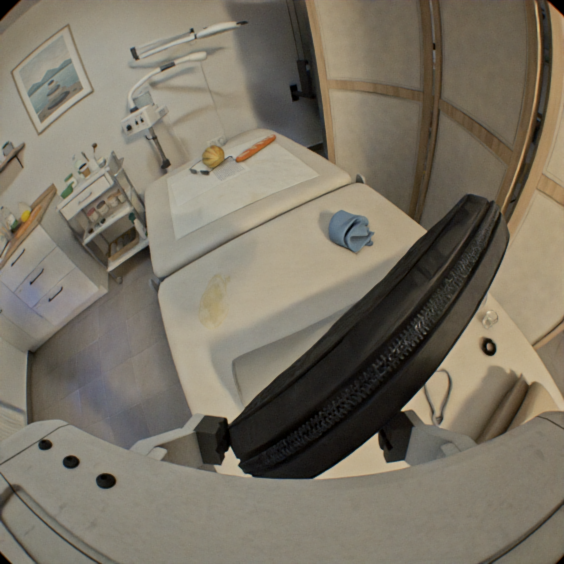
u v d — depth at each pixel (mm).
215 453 83
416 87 576
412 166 851
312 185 738
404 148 810
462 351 387
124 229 1844
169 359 1267
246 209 725
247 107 1647
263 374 362
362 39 521
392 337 68
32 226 918
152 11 689
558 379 690
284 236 632
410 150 800
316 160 827
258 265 593
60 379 1284
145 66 1020
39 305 1257
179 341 514
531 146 2137
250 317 518
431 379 377
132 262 1802
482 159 453
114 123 1207
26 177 974
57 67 593
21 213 1013
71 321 1592
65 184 1259
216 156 869
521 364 329
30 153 888
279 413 73
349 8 425
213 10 884
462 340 399
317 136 2137
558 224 304
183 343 509
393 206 638
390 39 470
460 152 549
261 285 559
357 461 328
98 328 1490
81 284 1418
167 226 764
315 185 737
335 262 559
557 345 795
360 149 939
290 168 816
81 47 607
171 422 1061
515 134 290
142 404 1131
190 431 82
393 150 849
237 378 369
